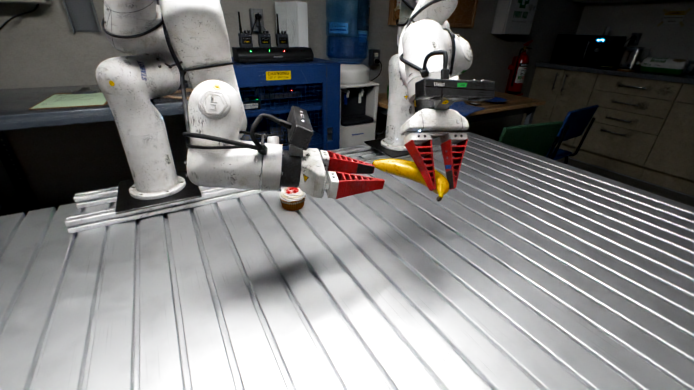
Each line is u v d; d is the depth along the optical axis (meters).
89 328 0.488
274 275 0.597
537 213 0.829
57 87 1.520
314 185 0.471
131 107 0.680
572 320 0.522
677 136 2.628
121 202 0.749
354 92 2.116
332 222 0.786
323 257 0.647
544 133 1.634
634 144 2.879
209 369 0.431
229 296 0.547
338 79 1.786
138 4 0.595
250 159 0.462
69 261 0.633
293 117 0.467
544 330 0.503
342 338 0.480
